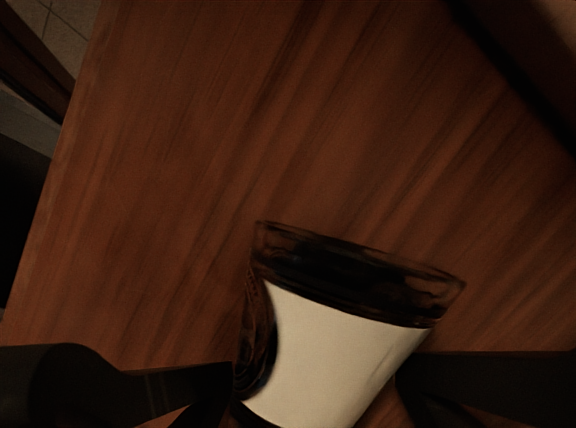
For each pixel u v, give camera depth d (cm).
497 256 9.9
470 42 7.8
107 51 7.9
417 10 7.5
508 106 8.3
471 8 7.3
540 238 9.7
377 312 6.1
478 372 5.7
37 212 10.1
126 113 8.5
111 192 9.3
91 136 8.7
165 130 8.6
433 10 7.5
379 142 8.7
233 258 10.0
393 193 9.2
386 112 8.4
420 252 9.9
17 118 66.0
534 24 6.8
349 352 6.7
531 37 7.1
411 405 8.6
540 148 8.7
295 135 8.6
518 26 7.1
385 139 8.6
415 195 9.2
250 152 8.8
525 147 8.7
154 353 11.5
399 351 6.9
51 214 9.6
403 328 6.4
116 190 9.3
